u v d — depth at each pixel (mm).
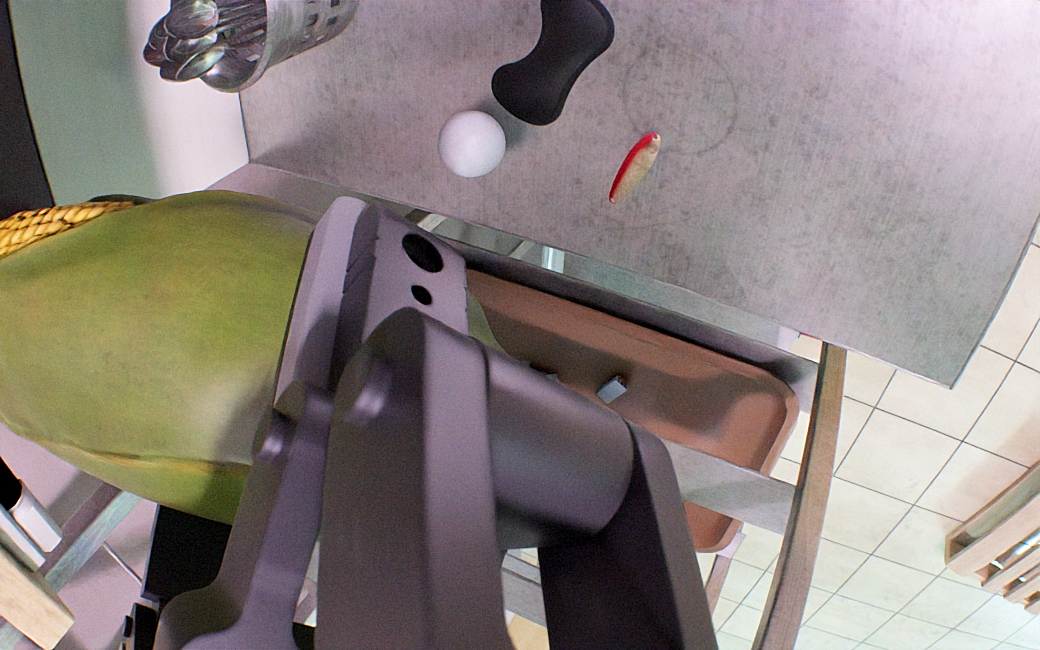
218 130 459
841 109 271
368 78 397
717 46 284
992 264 269
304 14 316
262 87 447
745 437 664
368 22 367
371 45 378
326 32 355
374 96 405
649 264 388
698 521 790
